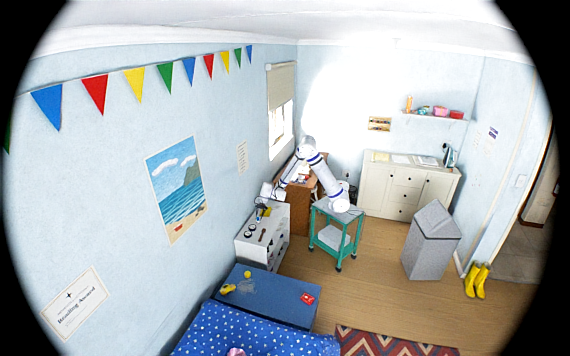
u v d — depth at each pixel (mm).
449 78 2751
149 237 1265
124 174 1063
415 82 2909
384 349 1890
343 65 3101
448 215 2126
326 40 2980
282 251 2871
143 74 1046
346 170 3769
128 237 1130
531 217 3093
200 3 628
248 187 2402
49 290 769
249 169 2360
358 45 2924
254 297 1880
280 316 1737
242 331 1562
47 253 763
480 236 2250
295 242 3066
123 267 1117
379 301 2311
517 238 2954
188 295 1682
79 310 897
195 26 1205
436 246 2242
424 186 3026
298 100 3513
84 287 920
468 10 557
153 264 1316
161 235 1352
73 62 756
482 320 2017
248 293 1912
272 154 2983
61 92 726
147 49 1057
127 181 1085
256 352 1440
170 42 1172
